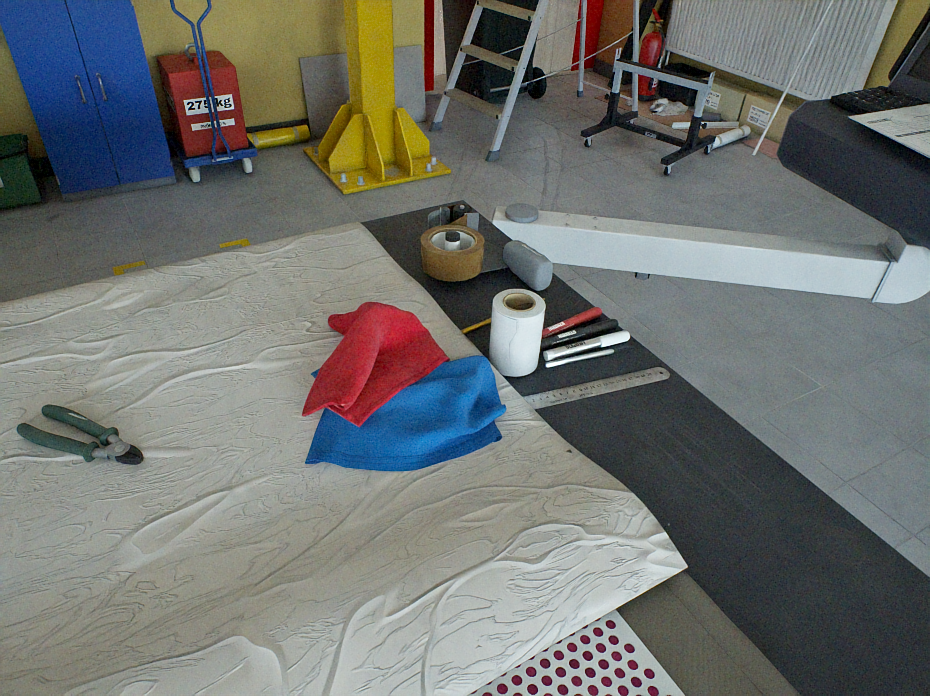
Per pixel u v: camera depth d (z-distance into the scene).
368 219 3.069
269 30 3.456
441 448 0.790
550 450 0.787
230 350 0.915
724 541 0.719
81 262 2.695
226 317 0.978
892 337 2.473
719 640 0.611
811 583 0.682
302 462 0.765
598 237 1.421
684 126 4.168
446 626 0.590
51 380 0.863
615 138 3.985
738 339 2.430
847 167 1.309
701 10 4.231
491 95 4.352
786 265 1.389
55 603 0.621
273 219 3.038
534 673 0.582
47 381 0.861
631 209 3.241
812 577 0.687
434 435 0.781
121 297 1.016
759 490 0.777
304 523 0.700
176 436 0.793
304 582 0.625
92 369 0.883
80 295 1.015
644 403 0.889
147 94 3.002
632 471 0.793
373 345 0.869
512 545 0.652
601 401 0.889
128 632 0.591
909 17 3.344
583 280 2.714
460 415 0.800
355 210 3.135
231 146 3.294
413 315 0.924
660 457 0.813
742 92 4.158
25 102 3.104
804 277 1.399
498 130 3.594
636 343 0.992
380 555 0.650
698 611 0.632
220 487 0.734
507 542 0.655
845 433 2.063
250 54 3.474
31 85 2.769
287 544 0.677
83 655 0.571
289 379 0.874
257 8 3.371
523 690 0.569
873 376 2.288
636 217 3.177
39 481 0.731
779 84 3.910
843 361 2.349
